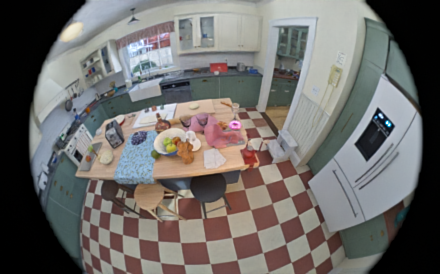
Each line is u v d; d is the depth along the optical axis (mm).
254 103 2886
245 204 1380
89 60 1167
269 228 1129
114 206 1124
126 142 882
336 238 780
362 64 488
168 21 1514
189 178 1283
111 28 1021
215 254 913
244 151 779
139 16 1167
